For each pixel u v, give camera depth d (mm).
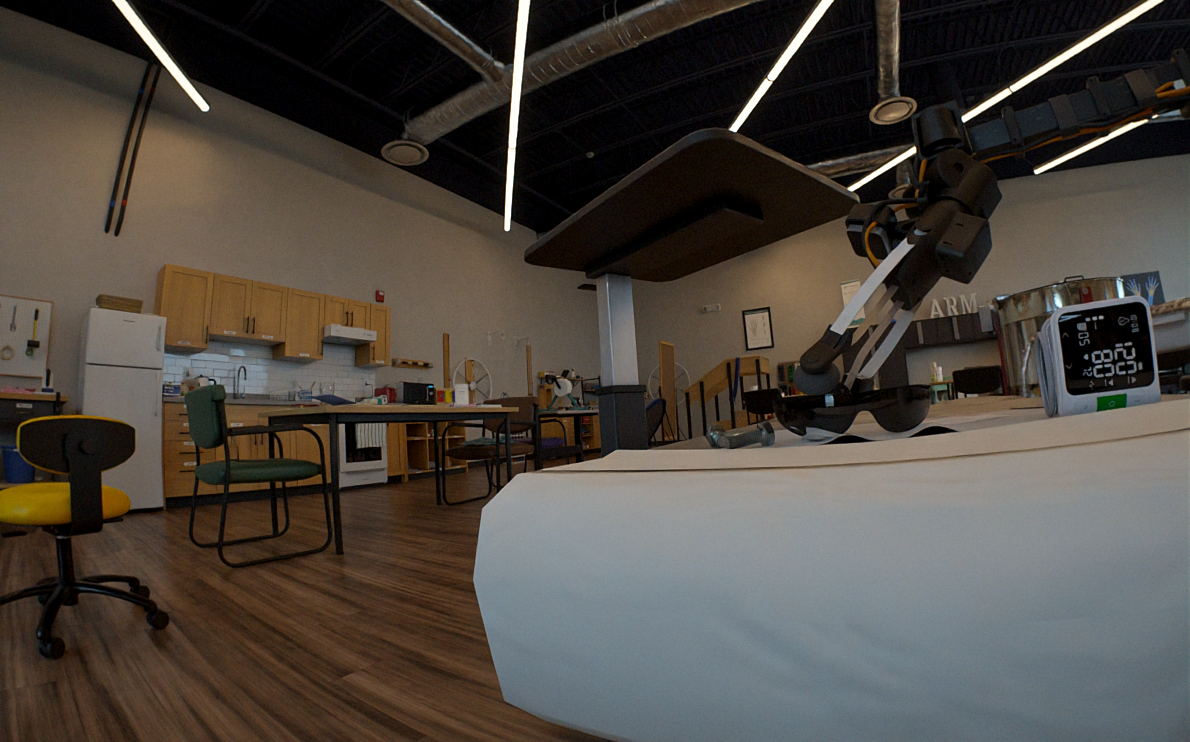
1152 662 102
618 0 3827
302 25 4918
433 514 3282
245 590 1540
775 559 180
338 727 786
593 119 7748
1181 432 136
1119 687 108
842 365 8362
